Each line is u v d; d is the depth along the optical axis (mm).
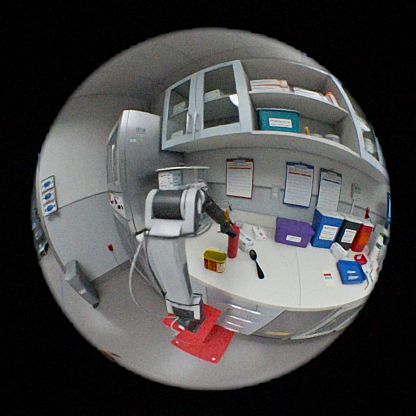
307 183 594
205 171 1023
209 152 944
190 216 164
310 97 196
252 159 767
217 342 497
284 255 511
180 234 161
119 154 515
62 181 378
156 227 163
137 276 1213
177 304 198
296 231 528
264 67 243
